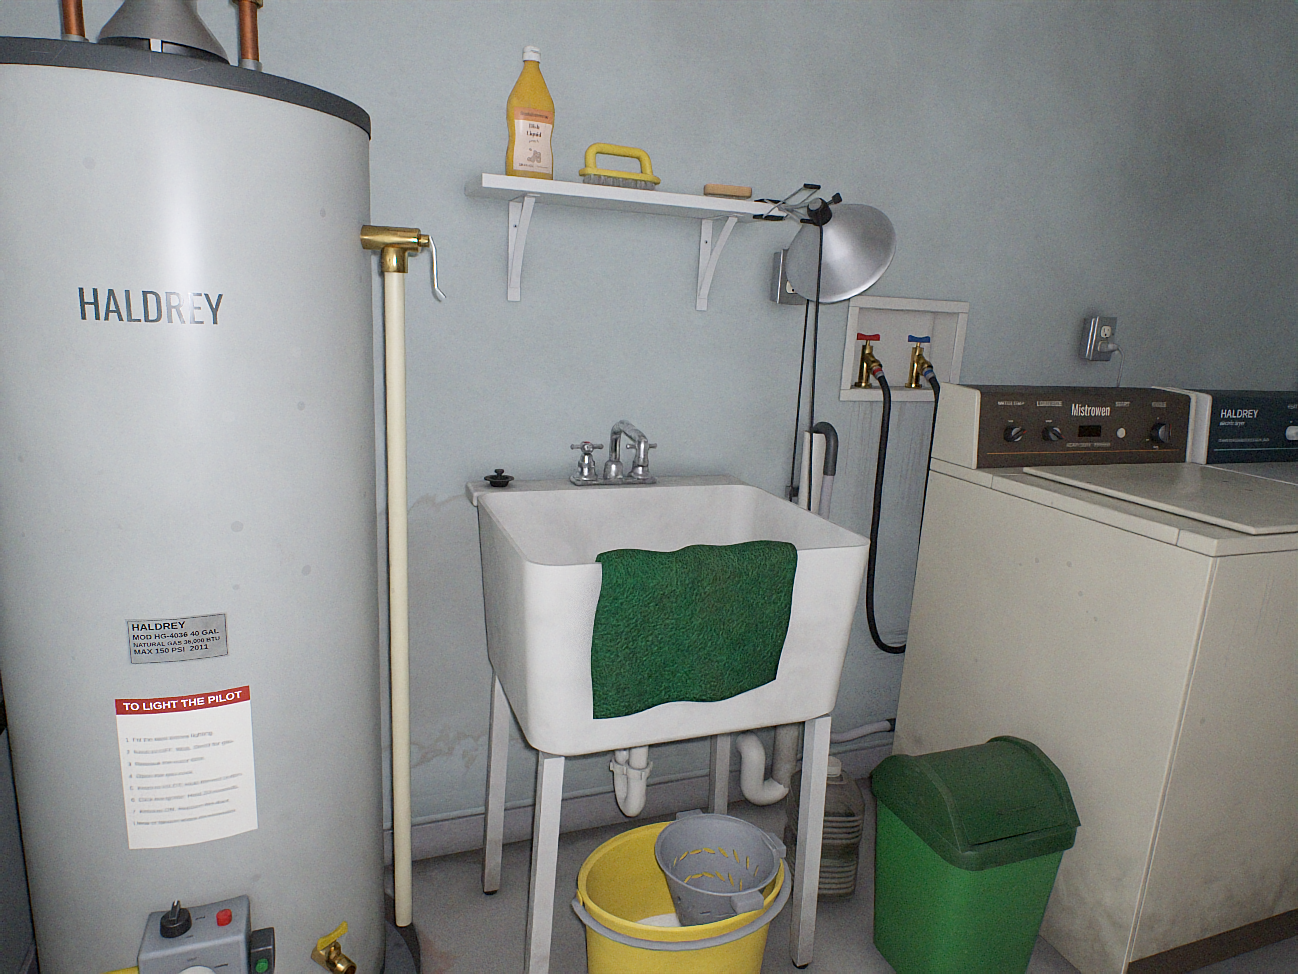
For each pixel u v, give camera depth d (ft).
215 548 3.367
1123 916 4.978
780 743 6.857
